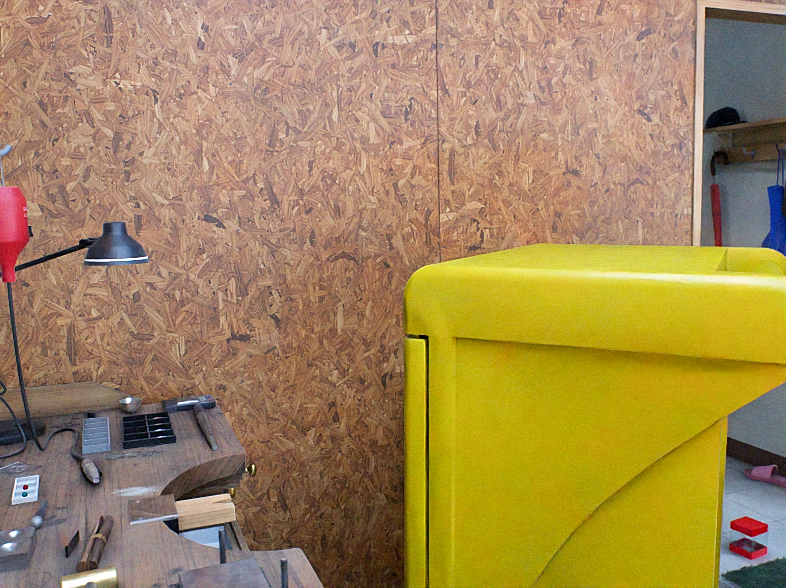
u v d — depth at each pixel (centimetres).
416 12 214.0
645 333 121.2
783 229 361.1
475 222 227.4
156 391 197.9
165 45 190.4
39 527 117.3
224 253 200.9
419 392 140.6
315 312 211.7
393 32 212.1
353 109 210.0
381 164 214.6
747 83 381.9
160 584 98.6
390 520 226.6
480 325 133.7
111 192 189.1
